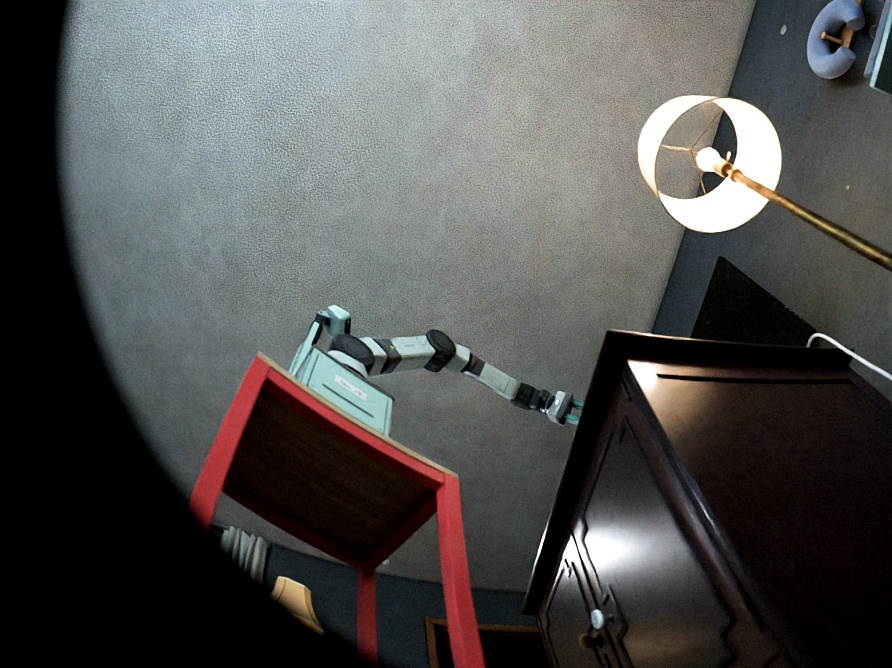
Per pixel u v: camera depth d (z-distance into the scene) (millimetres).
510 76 2230
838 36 1851
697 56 2480
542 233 2381
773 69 2240
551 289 2436
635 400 861
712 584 511
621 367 953
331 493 715
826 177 1760
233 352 1929
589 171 2406
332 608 1817
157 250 1727
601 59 2343
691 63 2477
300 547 2132
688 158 2547
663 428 753
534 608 1031
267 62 1859
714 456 716
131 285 1664
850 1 1710
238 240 1901
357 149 2058
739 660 407
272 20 1839
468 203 2253
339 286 2103
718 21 2485
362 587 657
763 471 700
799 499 640
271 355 2009
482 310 2344
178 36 1667
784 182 1971
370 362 1072
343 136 2029
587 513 912
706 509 587
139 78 1604
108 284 1595
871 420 921
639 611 626
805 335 1507
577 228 2430
